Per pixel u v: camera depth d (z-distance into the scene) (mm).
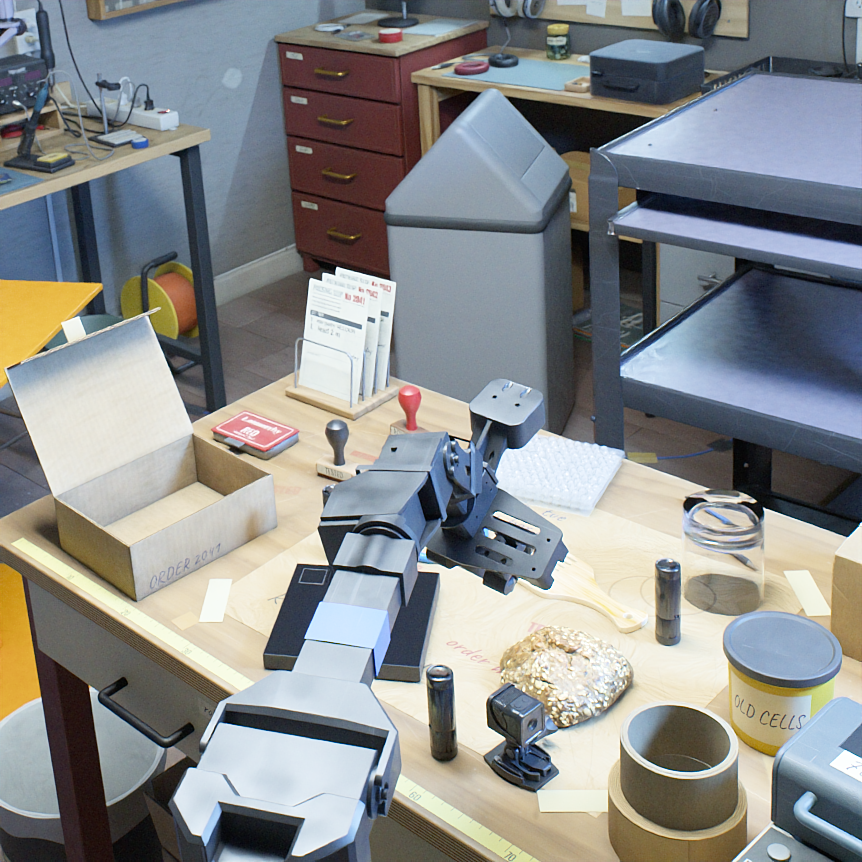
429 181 3203
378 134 4205
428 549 1106
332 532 921
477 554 1043
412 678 1305
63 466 1581
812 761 962
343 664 796
